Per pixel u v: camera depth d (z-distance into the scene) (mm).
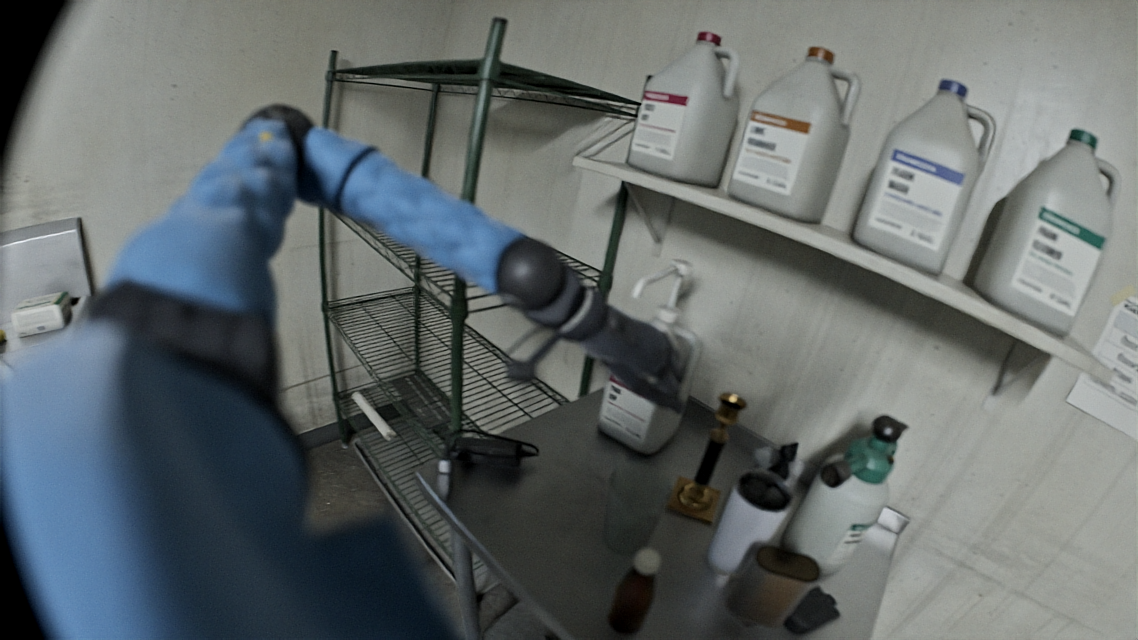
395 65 744
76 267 544
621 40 934
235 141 221
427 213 355
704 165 756
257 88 880
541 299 402
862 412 831
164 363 78
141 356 68
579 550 621
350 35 1044
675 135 705
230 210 180
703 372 1021
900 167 531
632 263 1065
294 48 914
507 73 727
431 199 356
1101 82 450
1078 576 610
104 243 627
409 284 1723
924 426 765
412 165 1495
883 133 691
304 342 1388
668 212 971
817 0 679
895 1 605
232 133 877
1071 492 611
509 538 602
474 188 658
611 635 505
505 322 1412
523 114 1167
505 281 384
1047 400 622
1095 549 587
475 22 1214
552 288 404
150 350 75
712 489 813
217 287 137
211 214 161
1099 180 407
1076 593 613
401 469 1656
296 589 83
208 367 101
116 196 620
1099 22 417
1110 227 397
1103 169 418
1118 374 536
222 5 654
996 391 658
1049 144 534
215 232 148
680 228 969
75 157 465
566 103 1069
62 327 479
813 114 577
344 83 1117
